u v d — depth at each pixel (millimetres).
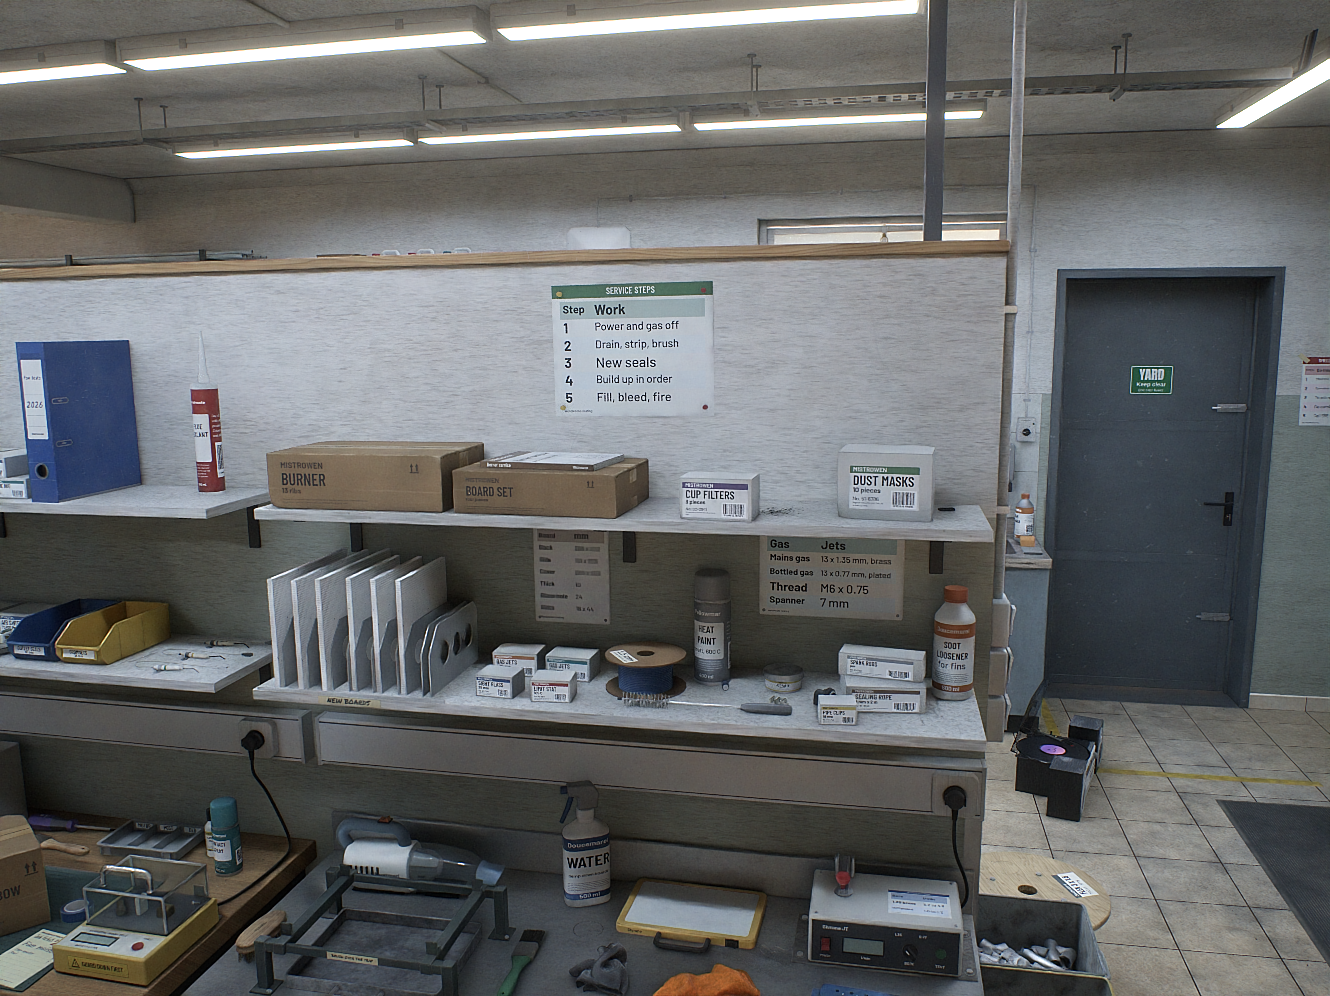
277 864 2071
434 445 1900
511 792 2078
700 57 3501
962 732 1609
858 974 1727
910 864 1930
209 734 2160
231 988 1697
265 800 2205
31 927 1846
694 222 5398
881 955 1718
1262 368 5009
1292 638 5116
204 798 2238
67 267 2086
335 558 2011
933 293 1758
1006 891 2989
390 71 3634
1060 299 5078
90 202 5705
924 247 1740
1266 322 4966
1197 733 4897
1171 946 3200
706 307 1840
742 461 1873
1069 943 2704
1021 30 1700
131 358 2100
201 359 1960
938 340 1769
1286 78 3165
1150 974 3061
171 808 2261
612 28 2906
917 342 1777
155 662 1985
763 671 1821
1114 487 5385
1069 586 5513
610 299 1871
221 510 1878
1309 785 4311
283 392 2040
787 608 1896
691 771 1948
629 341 1878
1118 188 4953
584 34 2962
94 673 1921
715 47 3377
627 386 1892
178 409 2096
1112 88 3320
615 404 1901
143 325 2082
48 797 2329
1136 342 5249
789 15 2797
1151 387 5268
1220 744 4761
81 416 1960
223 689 2182
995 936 2746
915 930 1700
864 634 1878
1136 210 4952
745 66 3626
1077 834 3934
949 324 1761
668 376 1874
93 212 5731
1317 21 3061
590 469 1714
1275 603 5107
